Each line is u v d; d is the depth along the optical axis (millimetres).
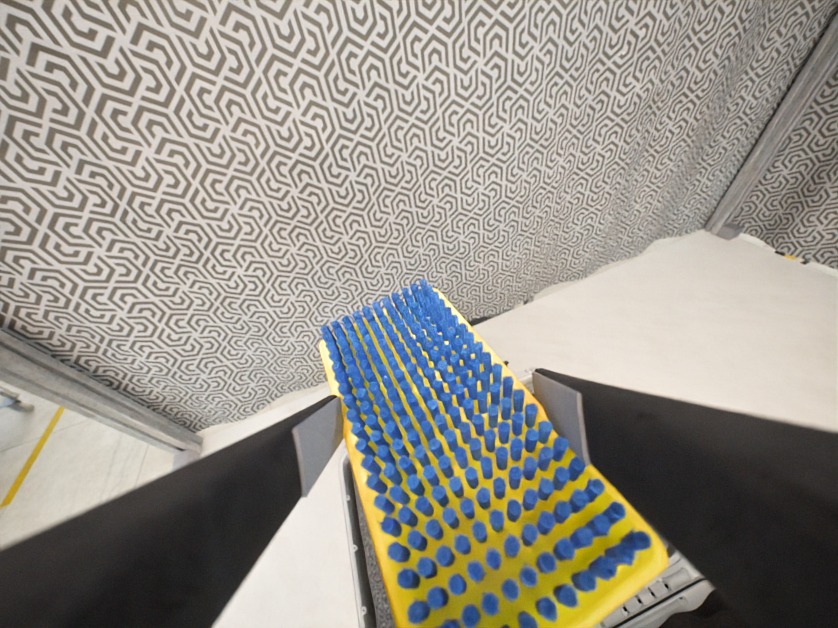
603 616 61
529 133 404
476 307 617
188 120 279
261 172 327
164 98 263
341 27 273
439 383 95
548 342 570
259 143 307
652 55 394
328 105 301
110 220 304
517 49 332
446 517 70
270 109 288
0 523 1248
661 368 499
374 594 311
